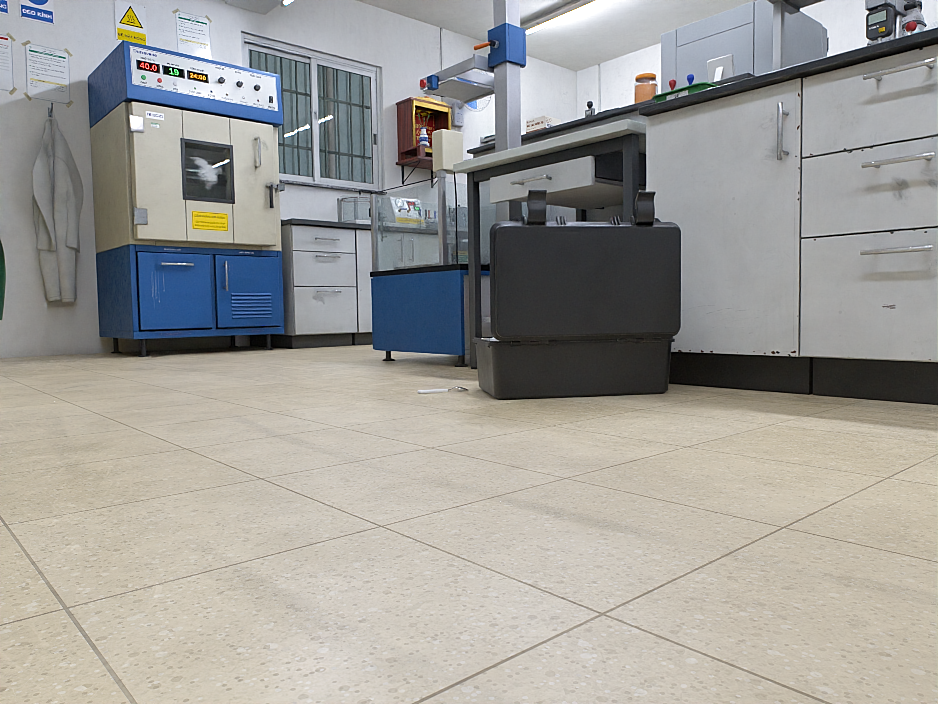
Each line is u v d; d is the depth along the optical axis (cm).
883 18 186.8
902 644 47.7
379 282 315.8
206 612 54.6
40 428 144.9
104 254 405.3
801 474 95.5
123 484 96.1
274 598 57.1
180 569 63.9
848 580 58.8
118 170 376.0
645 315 176.4
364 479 96.7
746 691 42.2
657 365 182.8
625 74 661.5
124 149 366.1
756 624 51.0
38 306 403.2
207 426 144.0
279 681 44.2
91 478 99.9
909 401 161.0
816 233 167.9
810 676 43.8
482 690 42.8
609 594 56.8
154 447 122.3
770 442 117.9
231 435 133.0
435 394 191.8
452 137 281.6
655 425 136.5
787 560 63.6
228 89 393.8
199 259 390.4
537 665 45.7
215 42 465.4
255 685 43.8
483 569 62.7
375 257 319.6
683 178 194.0
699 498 84.5
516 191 244.6
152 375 265.2
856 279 161.7
